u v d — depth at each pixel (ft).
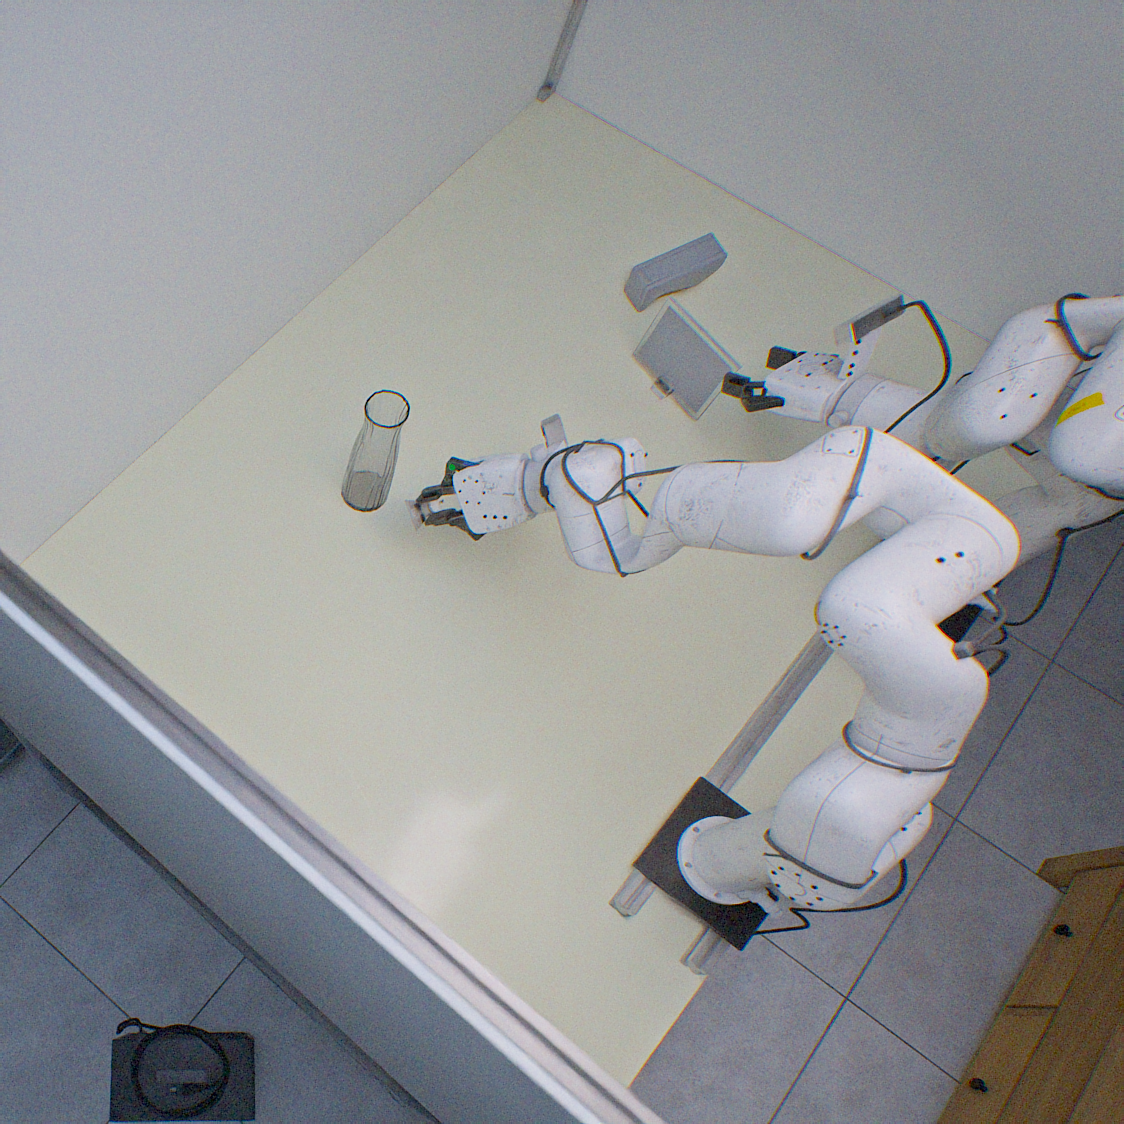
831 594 2.243
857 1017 6.336
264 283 4.301
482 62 4.498
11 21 2.364
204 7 2.845
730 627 4.155
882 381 3.543
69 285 3.236
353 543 4.323
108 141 2.913
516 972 3.657
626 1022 3.589
